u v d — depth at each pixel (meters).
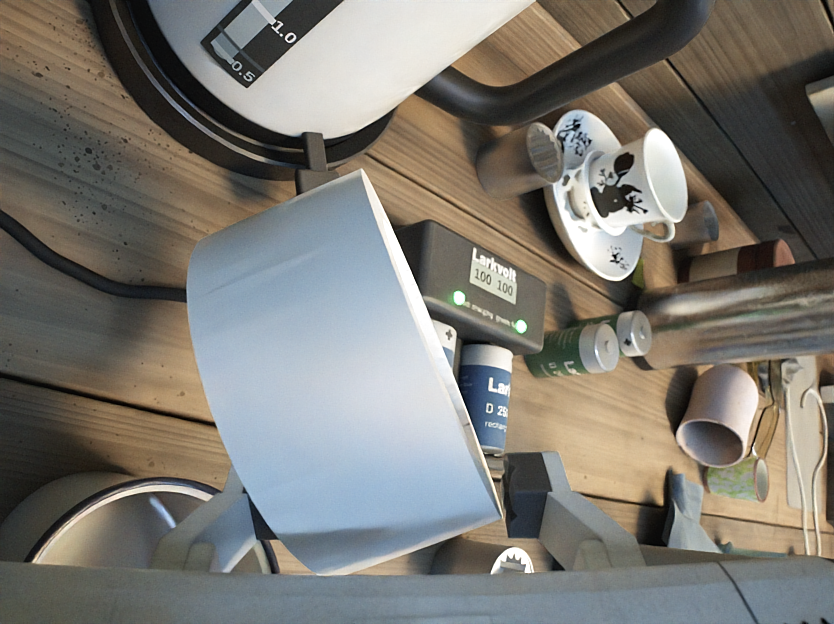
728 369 0.602
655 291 0.540
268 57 0.238
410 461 0.131
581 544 0.134
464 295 0.329
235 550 0.150
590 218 0.480
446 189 0.410
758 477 0.620
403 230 0.333
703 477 0.633
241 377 0.130
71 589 0.112
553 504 0.149
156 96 0.261
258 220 0.156
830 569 0.116
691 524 0.546
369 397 0.127
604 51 0.277
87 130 0.255
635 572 0.118
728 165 0.600
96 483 0.199
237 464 0.130
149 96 0.263
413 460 0.131
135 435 0.254
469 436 0.197
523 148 0.403
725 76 0.482
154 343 0.265
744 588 0.113
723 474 0.615
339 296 0.130
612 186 0.455
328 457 0.129
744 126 0.539
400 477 0.132
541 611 0.110
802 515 0.889
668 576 0.117
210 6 0.229
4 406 0.220
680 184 0.477
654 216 0.451
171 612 0.109
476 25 0.229
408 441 0.129
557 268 0.489
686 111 0.532
